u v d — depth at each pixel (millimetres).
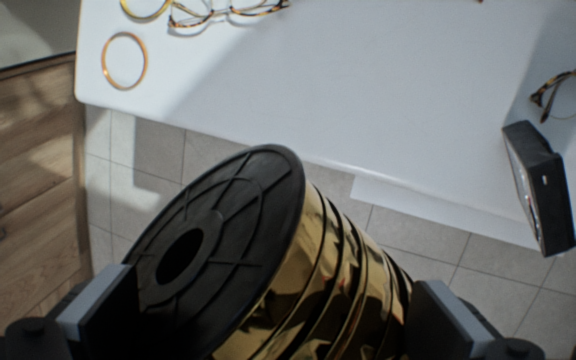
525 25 341
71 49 1209
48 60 1189
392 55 388
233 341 86
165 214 154
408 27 375
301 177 105
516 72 359
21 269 1279
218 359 85
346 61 402
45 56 1105
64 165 1418
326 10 390
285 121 440
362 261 114
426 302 102
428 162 414
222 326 82
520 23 342
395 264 146
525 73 357
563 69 343
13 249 1223
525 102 366
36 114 1205
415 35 376
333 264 104
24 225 1263
